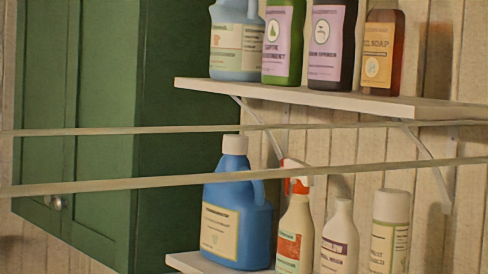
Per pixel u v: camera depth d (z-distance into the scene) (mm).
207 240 1785
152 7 1804
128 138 1836
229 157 1767
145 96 1821
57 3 2186
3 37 2486
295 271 1592
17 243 2591
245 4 1775
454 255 1448
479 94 1398
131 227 1842
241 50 1717
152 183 321
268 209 1722
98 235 1974
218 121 1949
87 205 2043
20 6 2398
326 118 1728
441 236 1472
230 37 1716
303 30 1621
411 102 1291
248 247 1706
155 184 322
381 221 1384
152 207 1867
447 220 1460
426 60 1496
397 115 1232
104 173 1960
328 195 1726
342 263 1479
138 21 1790
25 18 2373
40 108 2298
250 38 1720
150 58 1817
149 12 1801
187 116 1895
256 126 563
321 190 1744
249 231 1703
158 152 1859
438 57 1473
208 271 1703
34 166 2342
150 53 1815
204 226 1797
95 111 1997
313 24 1530
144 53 1810
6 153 2533
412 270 1531
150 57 1817
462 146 1430
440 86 1470
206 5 1889
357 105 1304
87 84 2034
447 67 1456
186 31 1865
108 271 2614
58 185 298
